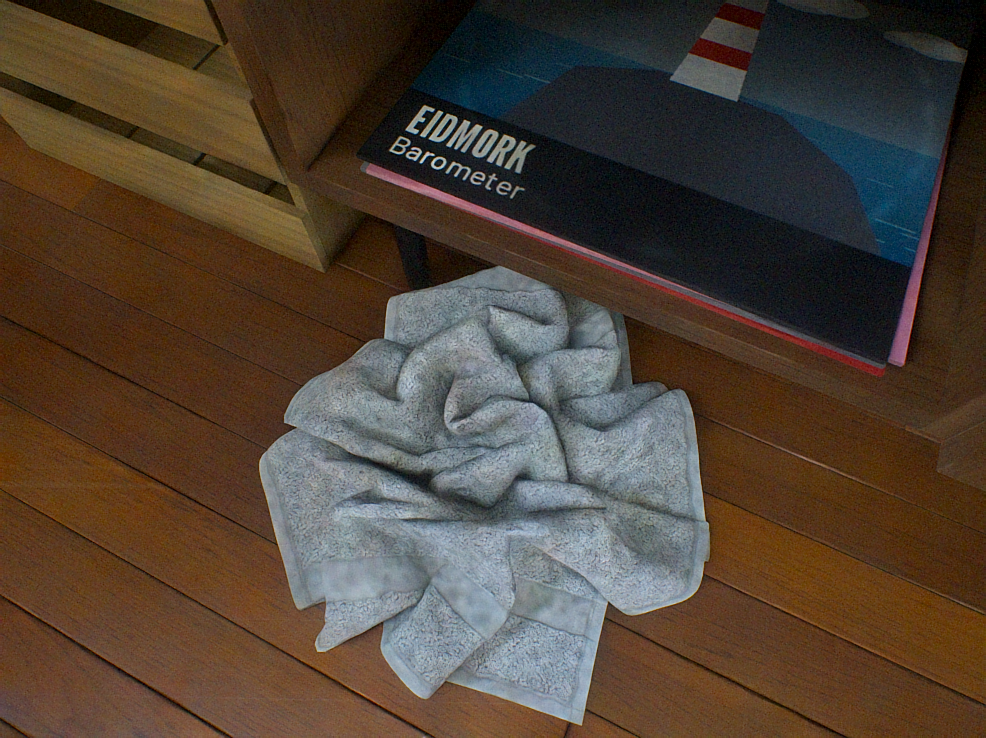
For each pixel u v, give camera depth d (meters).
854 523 0.457
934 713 0.403
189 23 0.349
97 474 0.477
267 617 0.432
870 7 0.429
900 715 0.403
